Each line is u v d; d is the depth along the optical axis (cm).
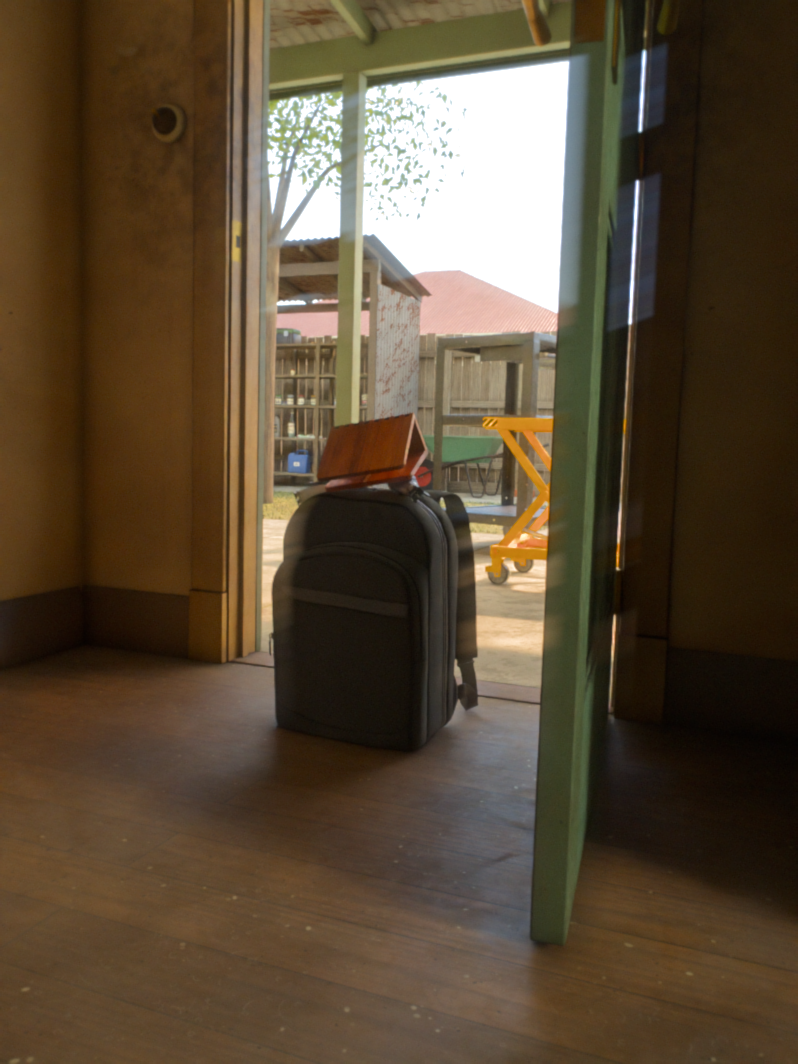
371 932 97.4
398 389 938.3
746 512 166.9
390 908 102.5
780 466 164.0
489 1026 82.2
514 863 114.5
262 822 124.6
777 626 166.4
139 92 209.7
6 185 196.8
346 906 102.7
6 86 195.1
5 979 87.2
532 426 330.3
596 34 85.0
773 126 159.9
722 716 169.7
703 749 160.3
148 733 160.6
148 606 218.9
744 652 169.0
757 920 102.2
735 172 162.9
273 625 162.8
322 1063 76.7
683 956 94.5
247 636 218.1
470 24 407.5
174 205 208.6
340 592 154.6
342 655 156.2
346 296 440.0
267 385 734.3
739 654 169.3
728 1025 83.3
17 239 200.6
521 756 154.1
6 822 122.3
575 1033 81.5
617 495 164.2
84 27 214.0
